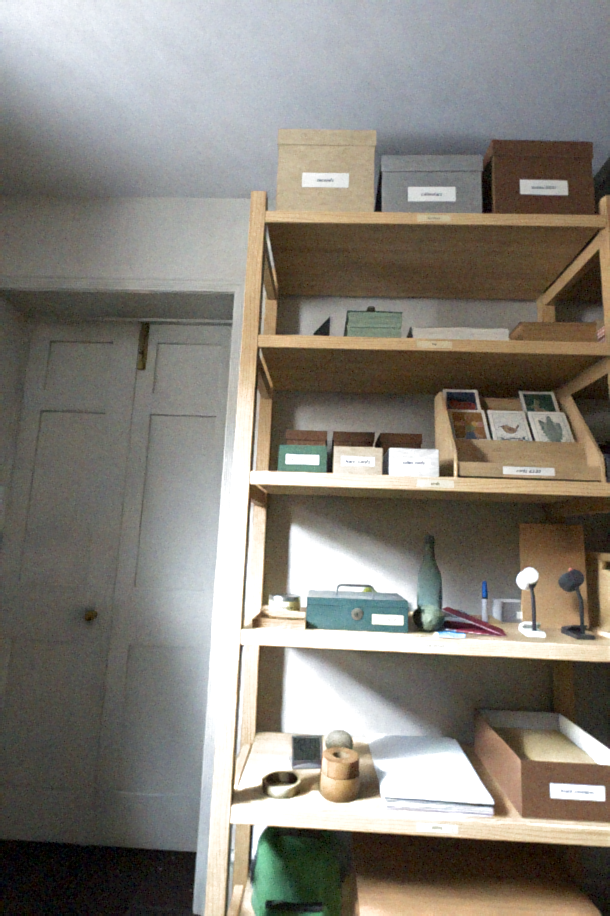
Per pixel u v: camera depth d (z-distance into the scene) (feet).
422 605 4.109
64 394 6.688
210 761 5.027
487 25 3.995
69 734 5.988
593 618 4.693
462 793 3.724
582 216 4.306
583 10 3.854
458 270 5.161
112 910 4.807
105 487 6.452
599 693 5.063
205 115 4.964
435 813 3.622
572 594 4.534
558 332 4.283
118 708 5.983
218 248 6.060
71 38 4.234
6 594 6.260
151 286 5.952
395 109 4.810
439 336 4.313
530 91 4.561
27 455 6.561
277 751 4.567
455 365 4.612
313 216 4.392
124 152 5.491
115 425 6.590
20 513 6.431
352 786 3.754
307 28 4.076
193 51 4.308
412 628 4.159
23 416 6.655
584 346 4.106
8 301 6.370
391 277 5.350
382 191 4.489
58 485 6.517
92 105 4.897
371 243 4.752
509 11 3.884
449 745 4.601
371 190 4.490
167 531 6.367
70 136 5.296
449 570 5.320
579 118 4.827
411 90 4.600
